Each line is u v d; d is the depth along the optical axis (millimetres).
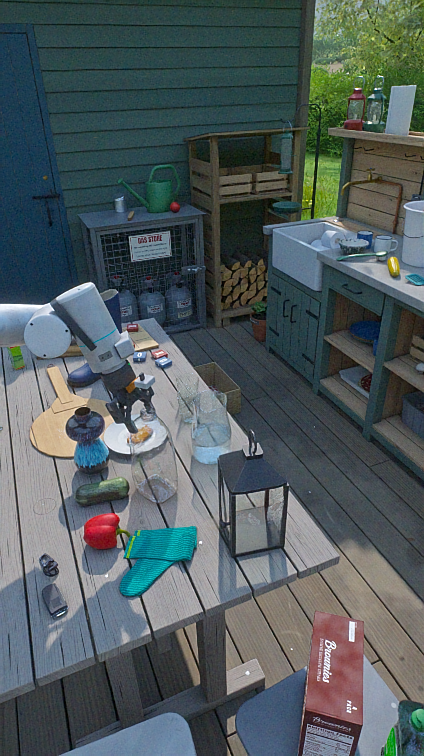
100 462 1356
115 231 3267
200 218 3457
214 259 3618
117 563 1126
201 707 1495
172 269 4042
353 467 2465
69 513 1262
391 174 2790
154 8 3141
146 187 3401
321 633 973
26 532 1211
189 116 3532
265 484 1035
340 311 2800
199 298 3759
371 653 1665
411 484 2352
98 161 3437
